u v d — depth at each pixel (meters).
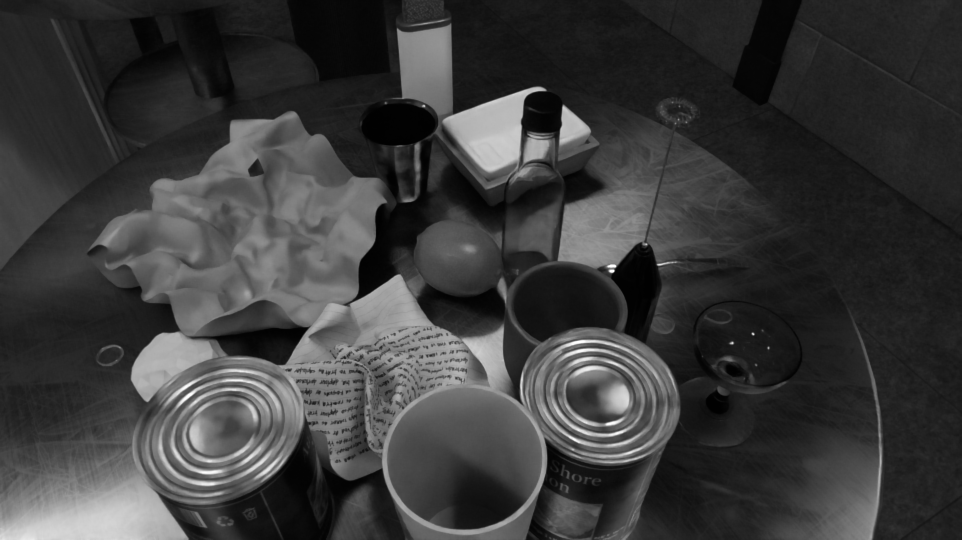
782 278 0.605
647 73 2.609
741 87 2.517
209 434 0.376
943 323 1.846
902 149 2.114
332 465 0.479
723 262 0.606
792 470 0.489
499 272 0.562
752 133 2.374
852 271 1.965
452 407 0.394
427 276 0.562
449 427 0.407
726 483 0.482
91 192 0.673
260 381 0.397
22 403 0.521
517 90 0.788
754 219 0.653
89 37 1.503
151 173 0.692
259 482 0.354
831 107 2.272
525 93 0.700
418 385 0.507
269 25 2.821
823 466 0.491
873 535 0.460
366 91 0.785
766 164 2.268
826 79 2.252
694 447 0.500
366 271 0.608
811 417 0.516
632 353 0.411
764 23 2.342
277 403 0.387
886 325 1.841
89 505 0.470
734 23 2.490
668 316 0.574
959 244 2.036
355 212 0.583
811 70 2.288
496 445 0.413
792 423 0.513
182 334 0.522
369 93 0.783
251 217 0.613
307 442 0.391
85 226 0.643
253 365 0.405
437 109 0.721
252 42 1.558
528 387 0.395
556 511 0.415
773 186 2.198
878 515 0.469
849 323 0.574
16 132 1.391
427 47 0.669
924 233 2.065
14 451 0.496
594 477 0.375
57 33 1.431
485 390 0.383
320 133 0.735
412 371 0.503
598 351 0.412
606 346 0.415
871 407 0.522
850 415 0.518
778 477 0.485
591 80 2.577
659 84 2.562
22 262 0.613
